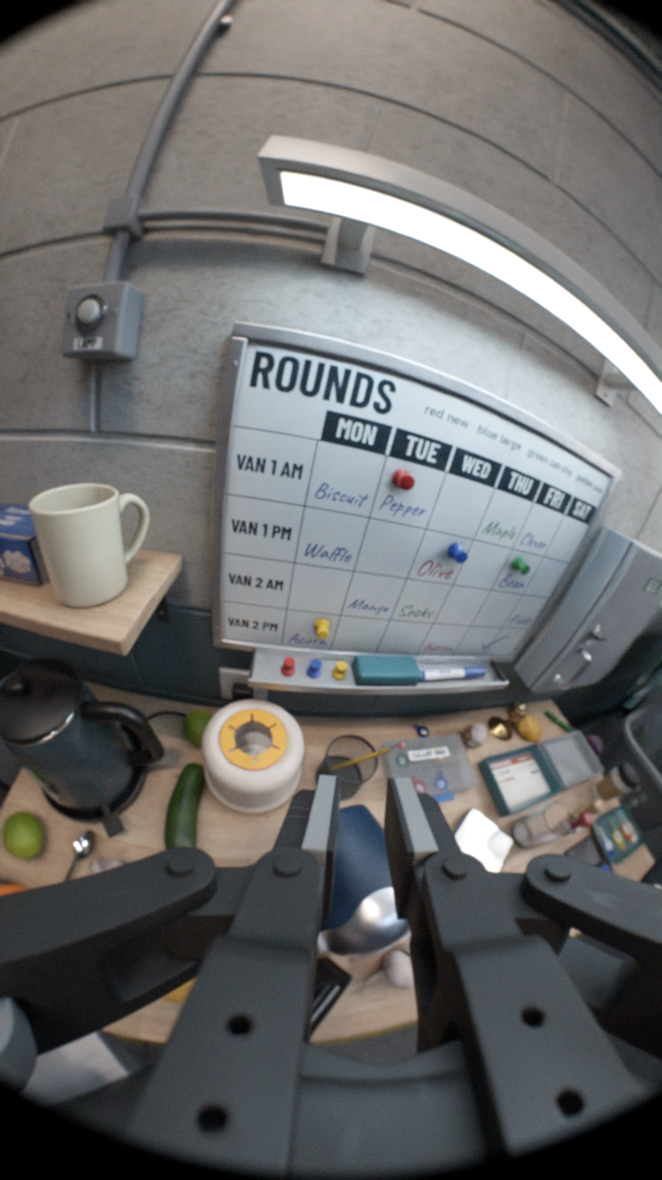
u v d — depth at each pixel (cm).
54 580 17.6
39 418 20.7
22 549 17.4
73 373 19.5
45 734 17.2
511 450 28.3
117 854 20.9
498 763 45.8
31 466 23.0
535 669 47.3
